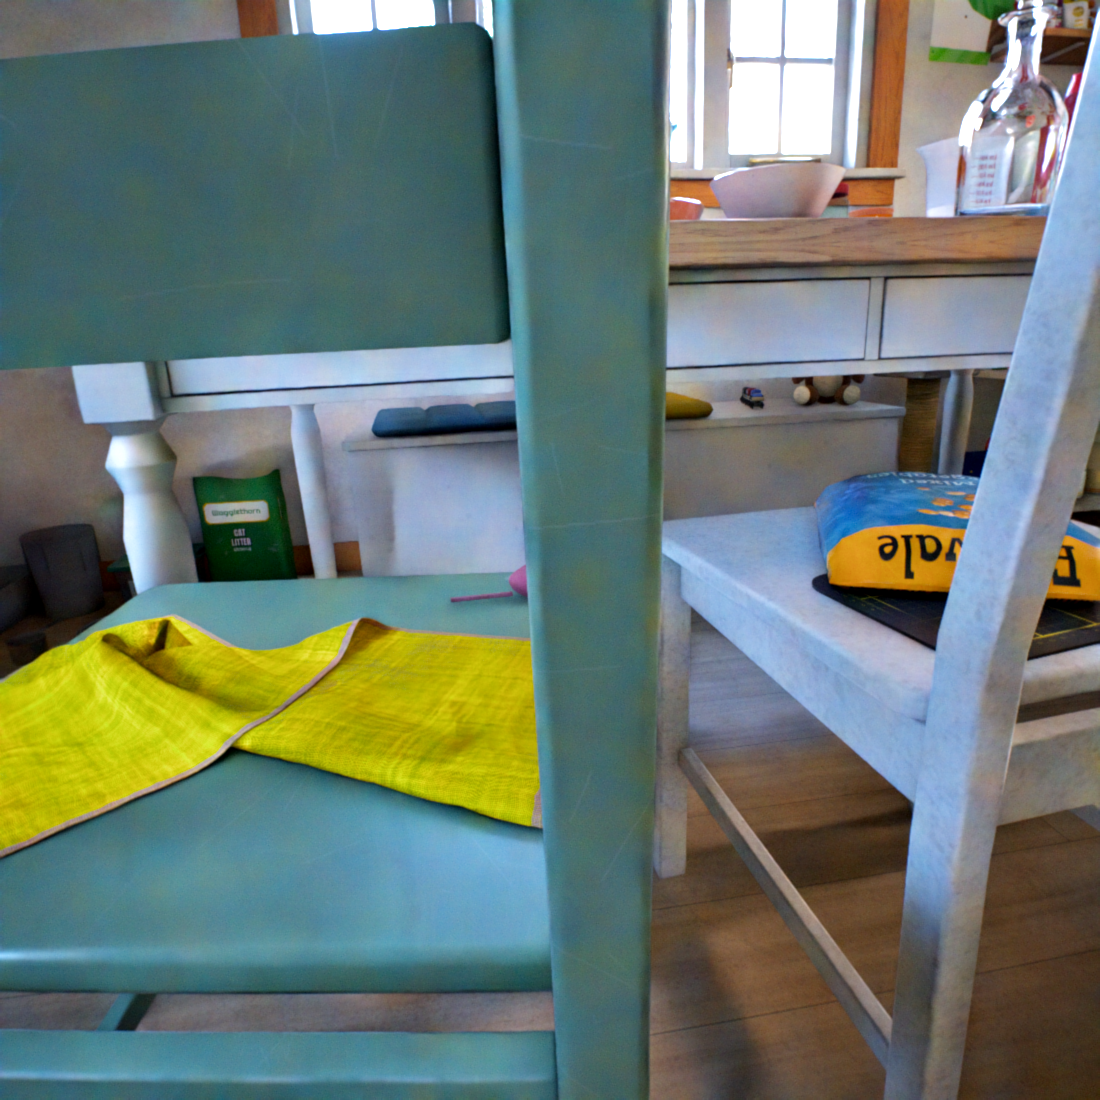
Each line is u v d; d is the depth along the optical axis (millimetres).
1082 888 809
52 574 1764
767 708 1237
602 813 168
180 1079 220
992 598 335
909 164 1996
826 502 664
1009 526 321
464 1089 218
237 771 349
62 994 732
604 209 114
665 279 120
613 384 126
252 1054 227
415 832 301
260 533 1867
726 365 745
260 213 121
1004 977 705
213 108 115
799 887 838
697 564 644
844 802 984
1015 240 682
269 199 120
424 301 127
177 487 1964
